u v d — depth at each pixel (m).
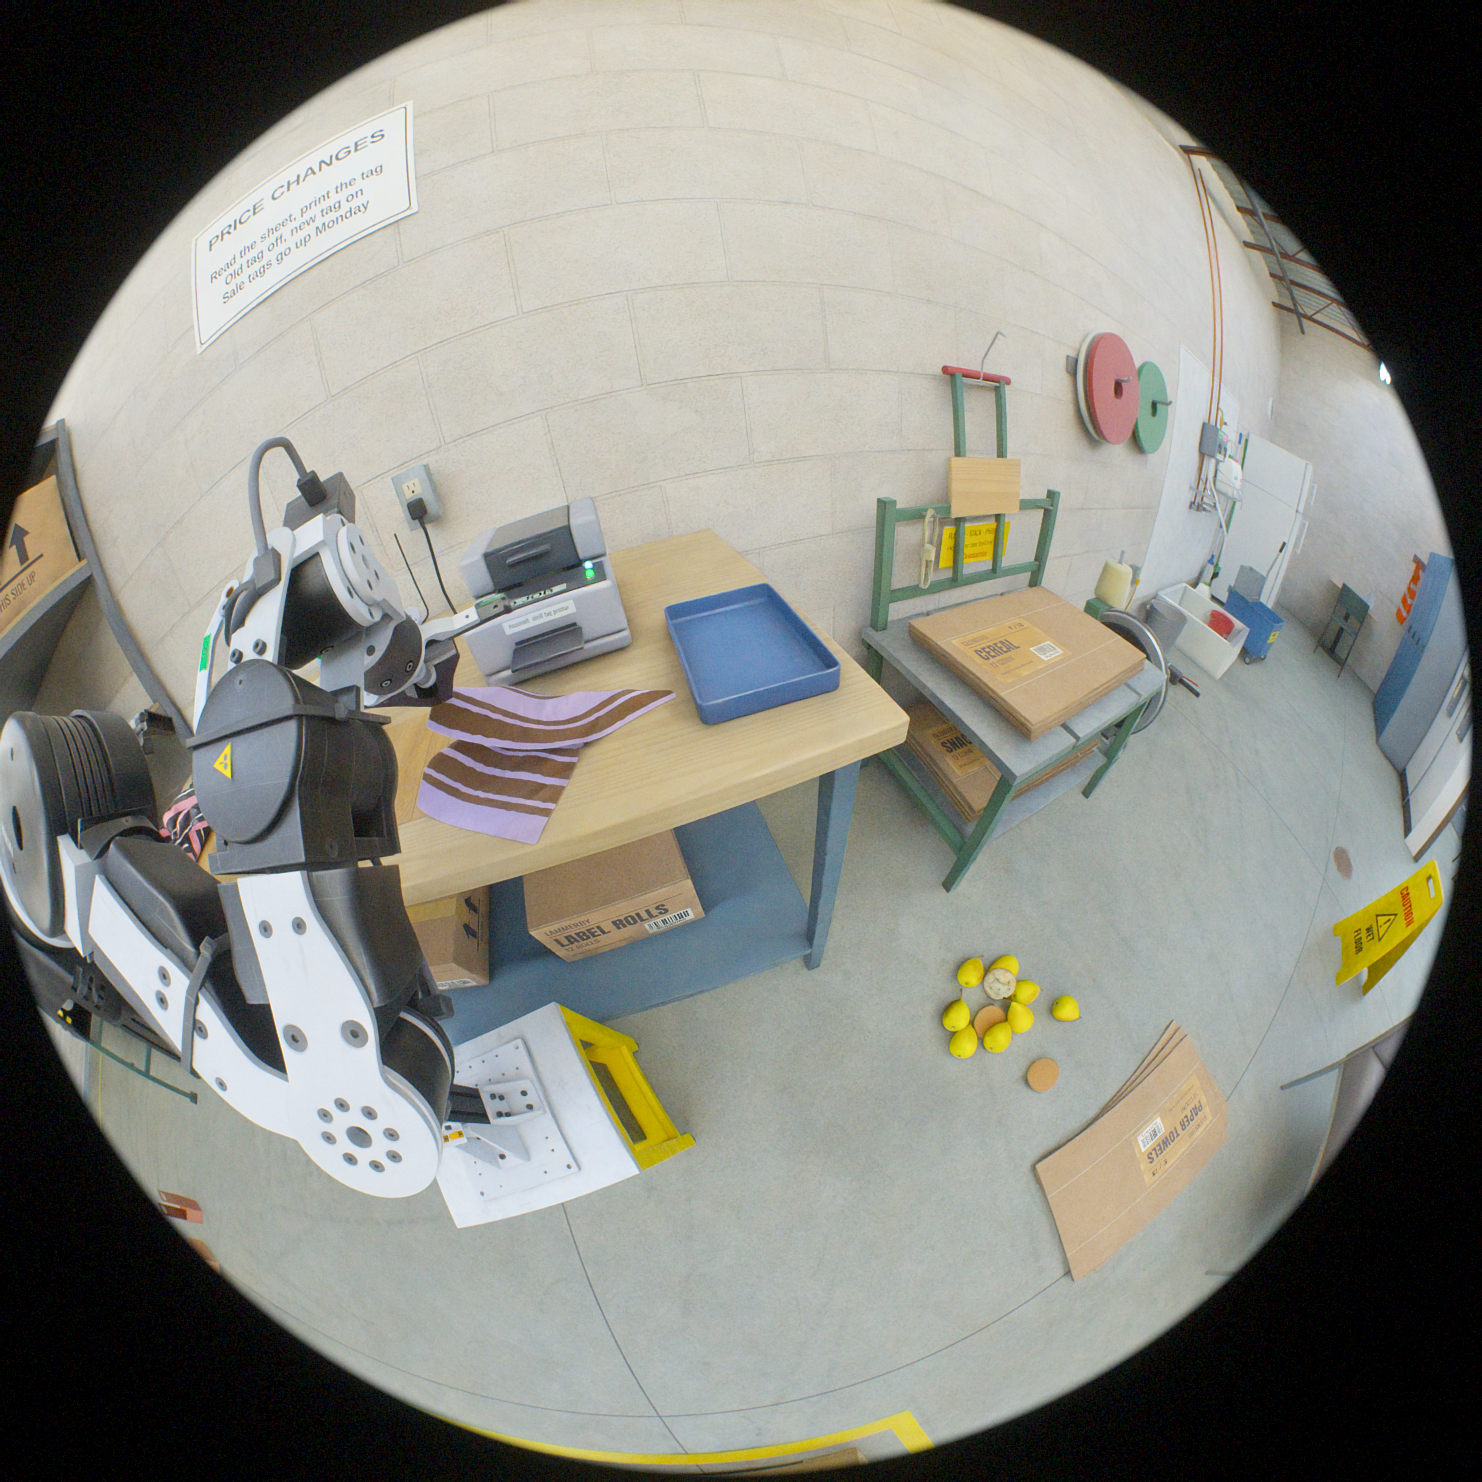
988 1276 0.296
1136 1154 0.373
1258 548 1.546
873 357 0.735
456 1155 0.380
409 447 0.576
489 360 0.537
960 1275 0.326
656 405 0.703
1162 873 0.938
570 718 0.439
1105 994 0.755
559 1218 0.541
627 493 0.801
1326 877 0.521
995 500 0.961
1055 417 0.928
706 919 0.968
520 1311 0.286
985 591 1.310
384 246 0.284
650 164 0.345
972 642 0.964
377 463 0.564
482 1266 0.379
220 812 0.076
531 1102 0.460
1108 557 1.441
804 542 1.002
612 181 0.357
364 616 0.142
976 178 0.380
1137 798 1.168
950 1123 0.652
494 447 0.648
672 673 0.495
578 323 0.550
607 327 0.572
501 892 1.061
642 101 0.214
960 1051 0.742
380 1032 0.089
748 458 0.830
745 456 0.825
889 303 0.648
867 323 0.676
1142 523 1.383
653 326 0.596
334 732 0.114
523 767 0.402
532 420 0.643
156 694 0.457
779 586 1.060
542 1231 0.504
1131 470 1.151
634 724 0.438
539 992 0.850
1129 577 0.949
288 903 0.081
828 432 0.836
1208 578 1.902
